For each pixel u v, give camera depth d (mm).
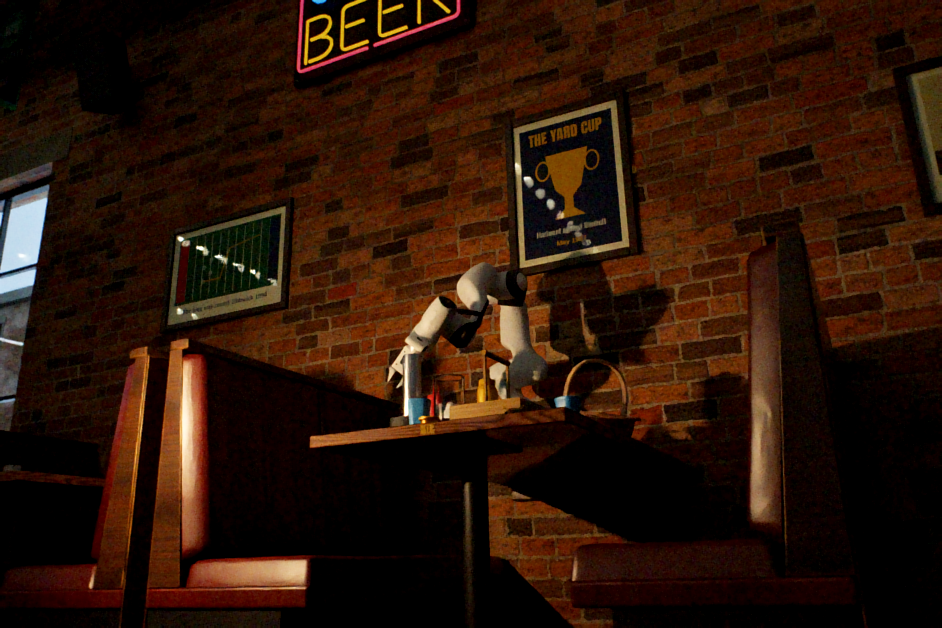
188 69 4701
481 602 1967
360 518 2830
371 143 3876
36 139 5242
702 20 3235
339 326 3657
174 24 4888
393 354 3478
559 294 3191
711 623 1518
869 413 2571
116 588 2275
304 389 2742
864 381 2603
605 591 1614
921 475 2459
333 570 2044
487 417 1846
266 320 3873
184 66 4726
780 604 1466
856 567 1431
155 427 2399
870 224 2727
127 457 2341
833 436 1507
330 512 2696
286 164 4105
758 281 1660
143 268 4396
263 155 4203
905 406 2530
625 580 1607
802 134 2920
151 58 4901
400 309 3527
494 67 3658
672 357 2913
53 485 2705
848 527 1455
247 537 2298
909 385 2541
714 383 2819
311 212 3933
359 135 3927
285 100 4242
